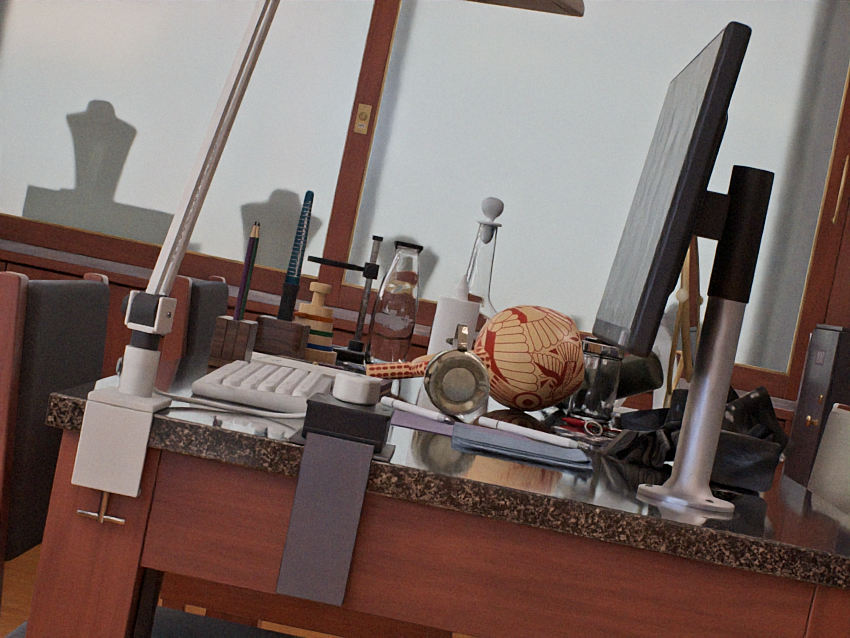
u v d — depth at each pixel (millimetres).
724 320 1821
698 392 1827
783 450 2206
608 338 1820
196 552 1677
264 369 2168
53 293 1865
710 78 1597
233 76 1763
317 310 2971
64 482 1676
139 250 5072
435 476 1651
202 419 1694
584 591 1668
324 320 2973
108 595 1678
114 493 1675
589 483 1833
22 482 1825
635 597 1667
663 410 2310
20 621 4058
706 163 1593
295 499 1651
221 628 2133
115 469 1653
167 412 1692
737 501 1960
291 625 2737
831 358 4606
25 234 5080
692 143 1594
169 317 1706
